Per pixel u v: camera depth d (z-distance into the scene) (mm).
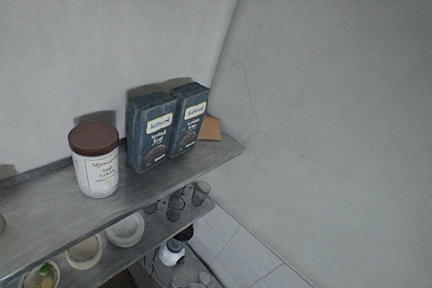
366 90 506
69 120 579
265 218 852
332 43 524
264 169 780
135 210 566
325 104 571
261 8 618
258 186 827
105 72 554
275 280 918
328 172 619
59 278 733
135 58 579
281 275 882
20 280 726
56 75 488
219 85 816
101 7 457
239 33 689
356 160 561
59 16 424
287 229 789
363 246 620
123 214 542
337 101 550
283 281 885
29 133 536
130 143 603
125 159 699
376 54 478
